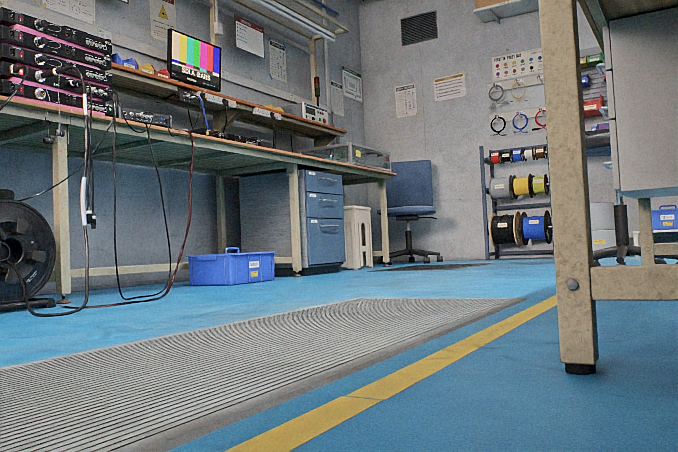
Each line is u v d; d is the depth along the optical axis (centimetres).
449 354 83.2
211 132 281.3
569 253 67.6
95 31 310.8
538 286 194.2
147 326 133.0
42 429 53.6
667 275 62.6
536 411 53.7
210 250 379.0
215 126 375.2
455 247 524.2
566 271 67.8
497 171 505.6
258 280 303.2
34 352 101.9
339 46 539.6
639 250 233.5
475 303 146.9
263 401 60.5
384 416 54.5
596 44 465.6
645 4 151.5
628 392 58.5
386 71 560.8
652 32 155.1
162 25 354.3
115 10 325.0
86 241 179.2
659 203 442.0
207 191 379.9
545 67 69.2
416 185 516.5
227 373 75.3
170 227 350.9
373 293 197.5
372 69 568.6
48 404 62.9
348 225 410.7
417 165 517.9
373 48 568.2
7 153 268.0
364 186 565.2
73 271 247.7
